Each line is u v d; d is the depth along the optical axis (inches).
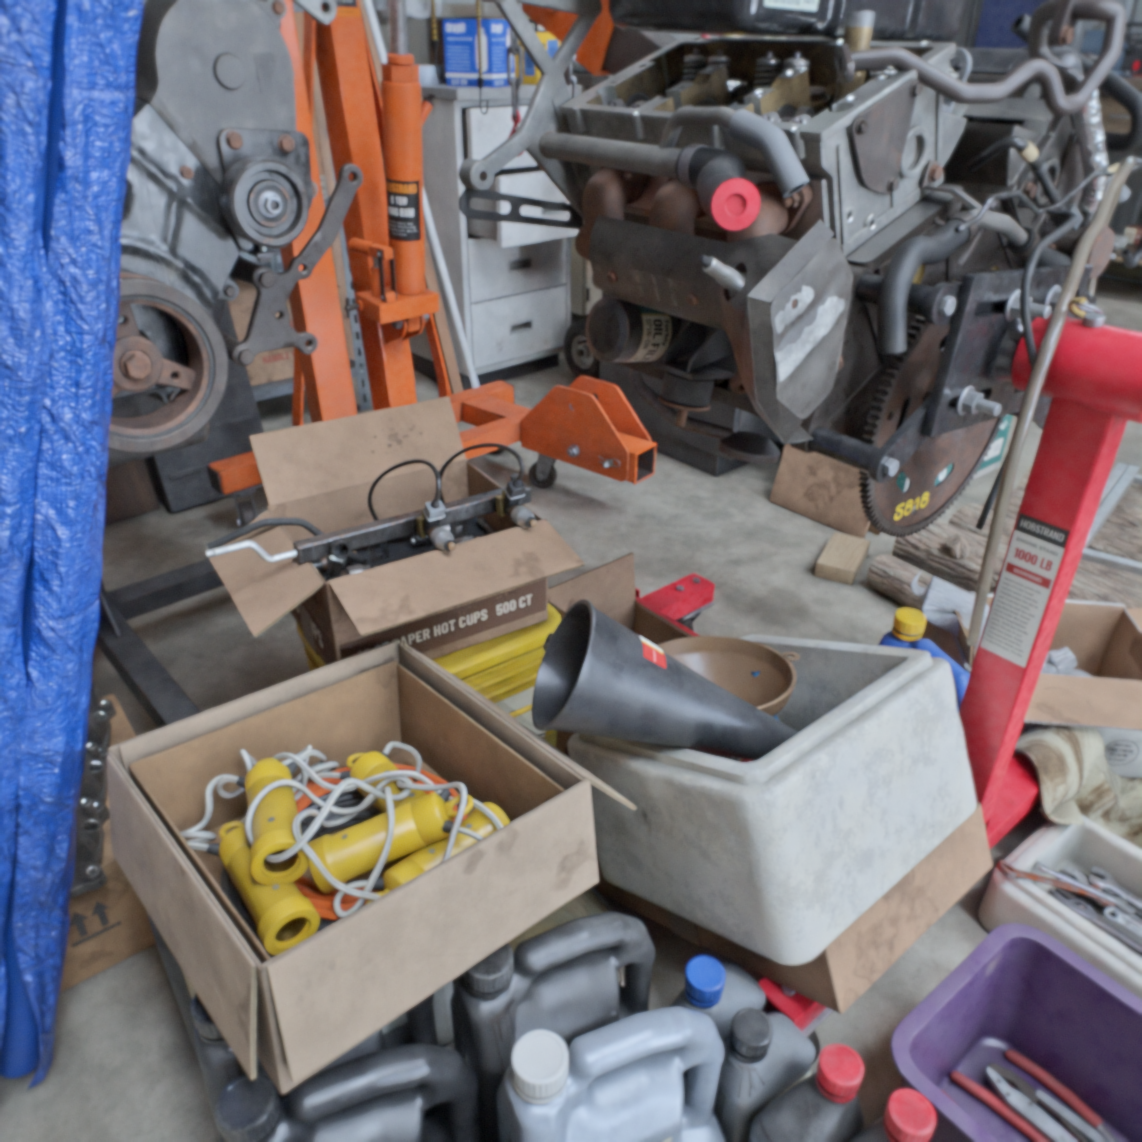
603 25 51.23
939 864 39.55
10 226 24.40
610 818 40.72
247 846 31.71
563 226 43.16
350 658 38.64
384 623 37.06
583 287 135.51
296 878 30.56
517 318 116.52
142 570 78.34
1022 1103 39.07
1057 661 60.80
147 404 39.19
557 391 84.78
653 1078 31.21
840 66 32.73
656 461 99.61
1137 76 154.22
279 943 29.76
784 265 28.05
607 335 41.83
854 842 35.48
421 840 31.61
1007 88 32.82
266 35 34.26
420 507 49.67
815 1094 32.70
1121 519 80.97
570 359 121.67
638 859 39.97
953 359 32.40
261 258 36.60
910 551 75.67
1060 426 34.17
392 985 27.58
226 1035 27.06
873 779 36.17
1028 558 36.85
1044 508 35.68
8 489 27.26
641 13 35.75
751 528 86.38
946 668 39.38
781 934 33.86
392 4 65.31
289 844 29.87
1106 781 52.14
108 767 32.31
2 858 33.38
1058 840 48.41
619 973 45.35
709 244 34.20
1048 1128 38.22
